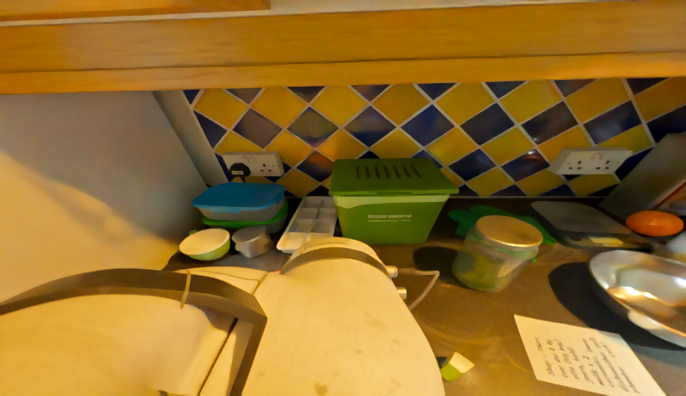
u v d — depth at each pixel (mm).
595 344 336
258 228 518
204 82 211
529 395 286
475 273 432
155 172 538
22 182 326
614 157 591
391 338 78
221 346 68
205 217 575
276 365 65
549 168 652
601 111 544
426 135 601
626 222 568
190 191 648
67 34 195
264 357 66
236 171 637
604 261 427
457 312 387
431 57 197
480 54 194
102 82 214
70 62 210
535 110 548
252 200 539
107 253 436
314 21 183
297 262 139
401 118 573
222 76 207
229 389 61
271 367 64
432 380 71
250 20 184
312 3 173
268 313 77
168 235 574
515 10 174
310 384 62
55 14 170
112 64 209
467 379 302
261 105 563
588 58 188
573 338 343
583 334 349
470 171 673
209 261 511
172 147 587
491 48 191
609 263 429
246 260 511
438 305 400
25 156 329
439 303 403
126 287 51
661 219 512
